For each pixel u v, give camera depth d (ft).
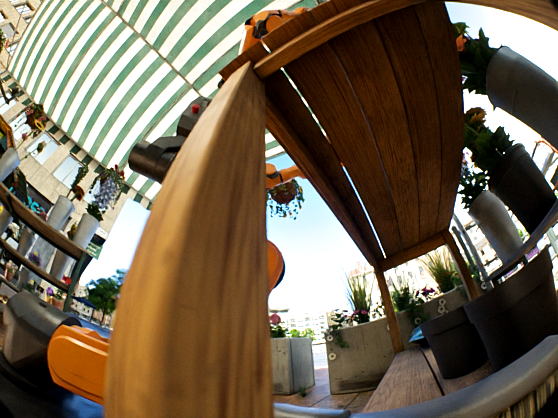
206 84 6.468
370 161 1.666
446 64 0.941
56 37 2.844
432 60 0.949
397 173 1.776
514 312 0.207
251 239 0.285
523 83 0.486
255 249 0.282
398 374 0.935
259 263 0.274
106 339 0.881
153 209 0.301
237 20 4.334
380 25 0.844
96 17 3.393
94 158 6.520
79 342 0.496
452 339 0.521
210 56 5.479
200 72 6.056
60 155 19.165
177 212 0.214
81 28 3.321
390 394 0.596
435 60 0.943
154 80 5.930
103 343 0.581
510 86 0.628
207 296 0.176
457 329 0.525
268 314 0.236
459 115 1.245
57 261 2.874
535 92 0.401
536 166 0.796
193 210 0.214
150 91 6.106
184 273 0.167
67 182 19.940
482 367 0.322
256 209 0.336
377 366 2.717
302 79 1.158
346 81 1.158
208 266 0.196
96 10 3.195
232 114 0.428
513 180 1.042
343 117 1.361
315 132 1.456
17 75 2.462
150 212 0.305
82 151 6.111
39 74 3.277
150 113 6.599
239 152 0.375
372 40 0.929
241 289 0.220
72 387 0.308
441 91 1.117
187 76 6.240
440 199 2.121
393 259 3.155
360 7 0.657
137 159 1.682
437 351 0.571
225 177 0.298
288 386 3.367
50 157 17.420
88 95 5.067
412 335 1.782
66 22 2.724
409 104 1.244
